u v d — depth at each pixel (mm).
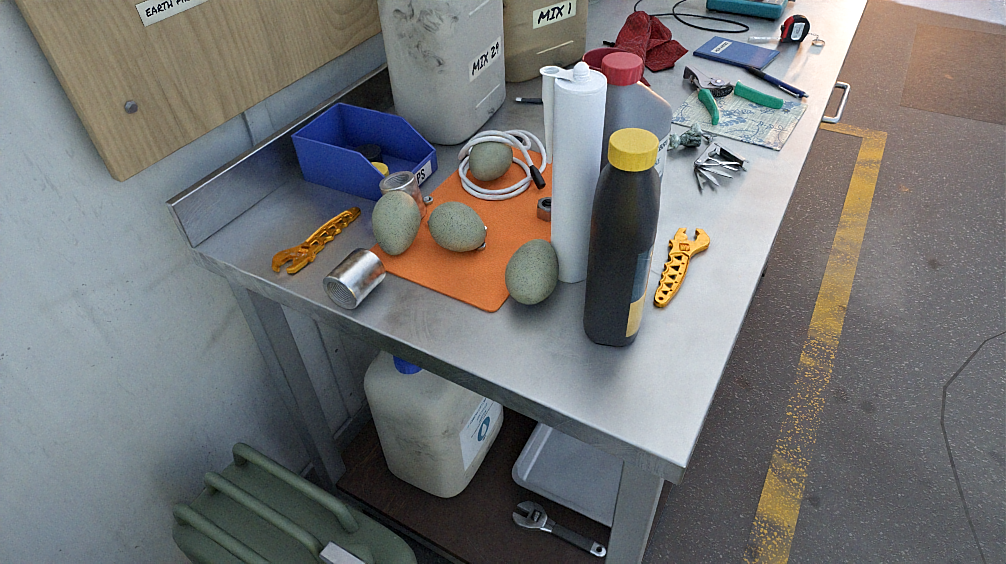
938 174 2250
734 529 1329
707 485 1405
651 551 1302
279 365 952
